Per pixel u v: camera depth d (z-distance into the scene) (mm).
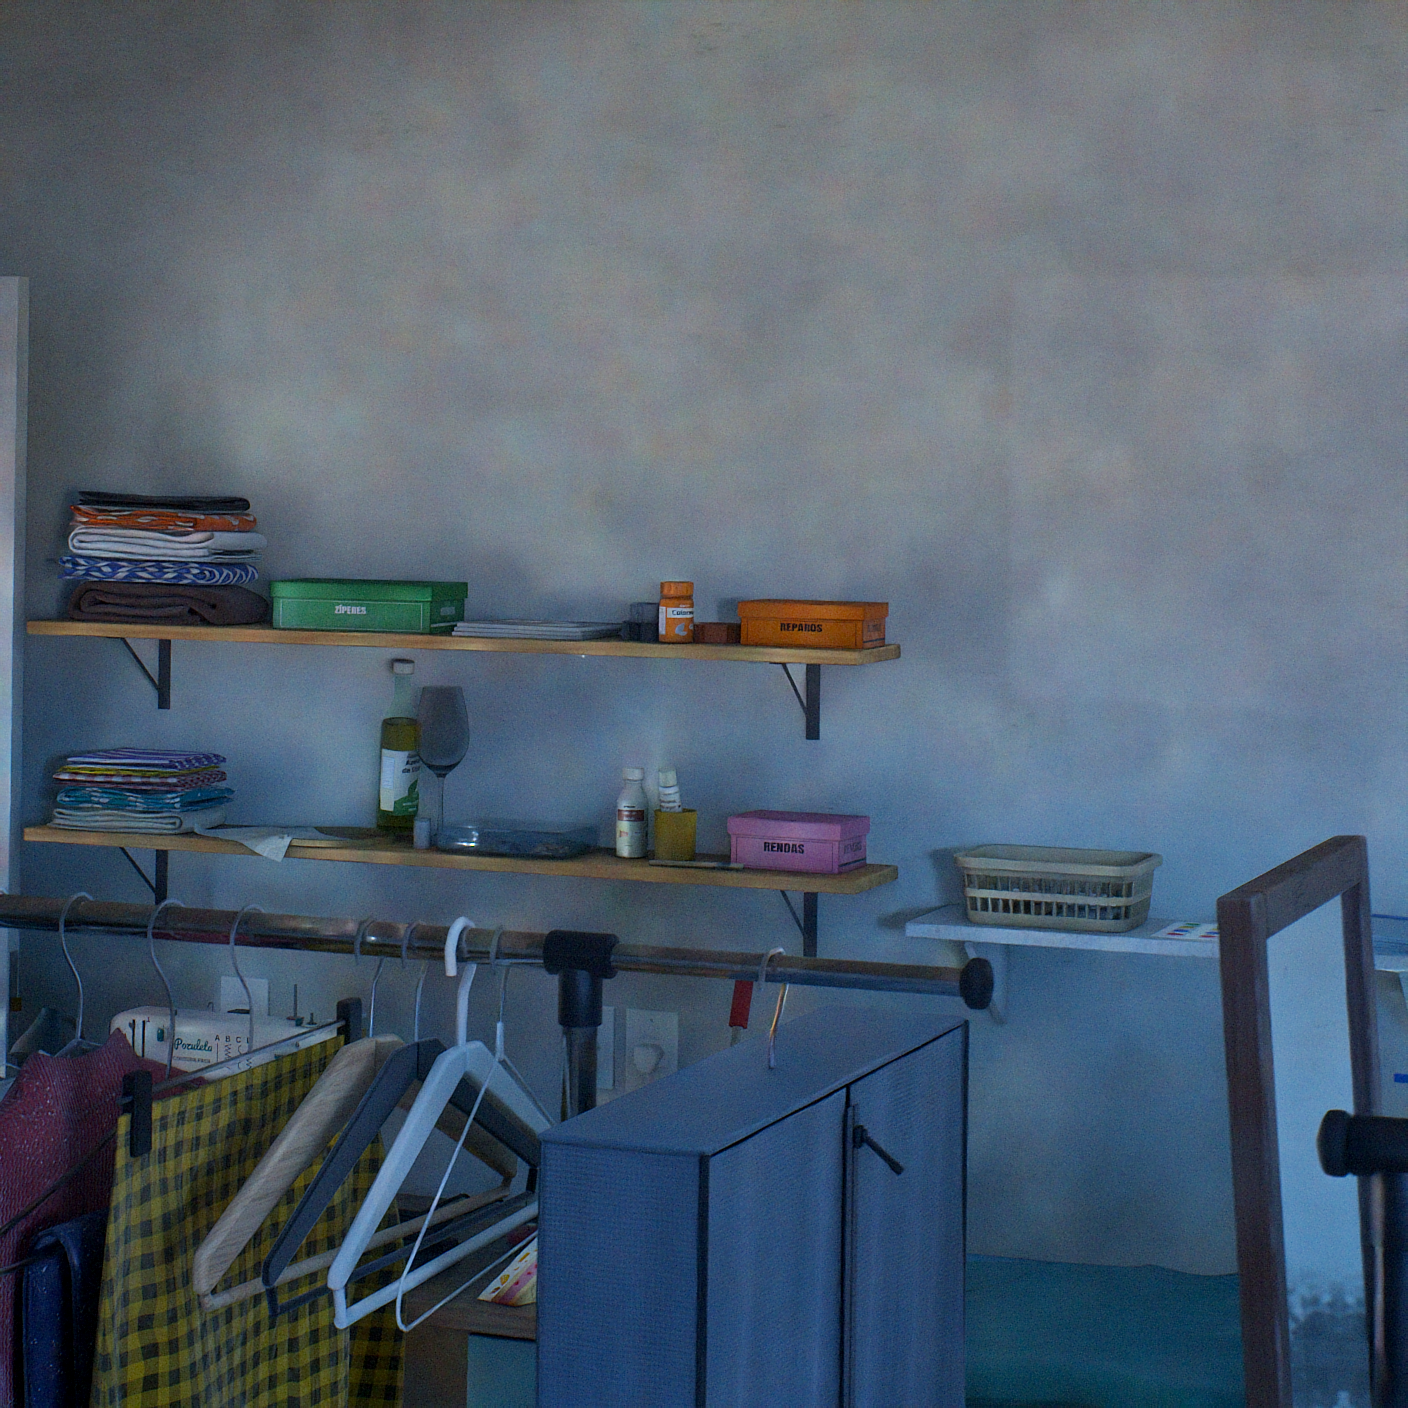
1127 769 4614
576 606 4927
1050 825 4653
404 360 5039
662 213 4886
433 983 5003
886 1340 2306
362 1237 2160
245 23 5151
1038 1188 4650
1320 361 4524
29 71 5295
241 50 5153
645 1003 4875
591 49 4933
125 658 5211
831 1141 2192
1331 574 4513
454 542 5003
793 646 4638
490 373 4985
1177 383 4597
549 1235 2018
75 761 5048
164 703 5177
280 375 5118
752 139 4836
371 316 5061
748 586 4826
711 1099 2130
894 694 4741
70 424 5255
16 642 5083
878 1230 2290
